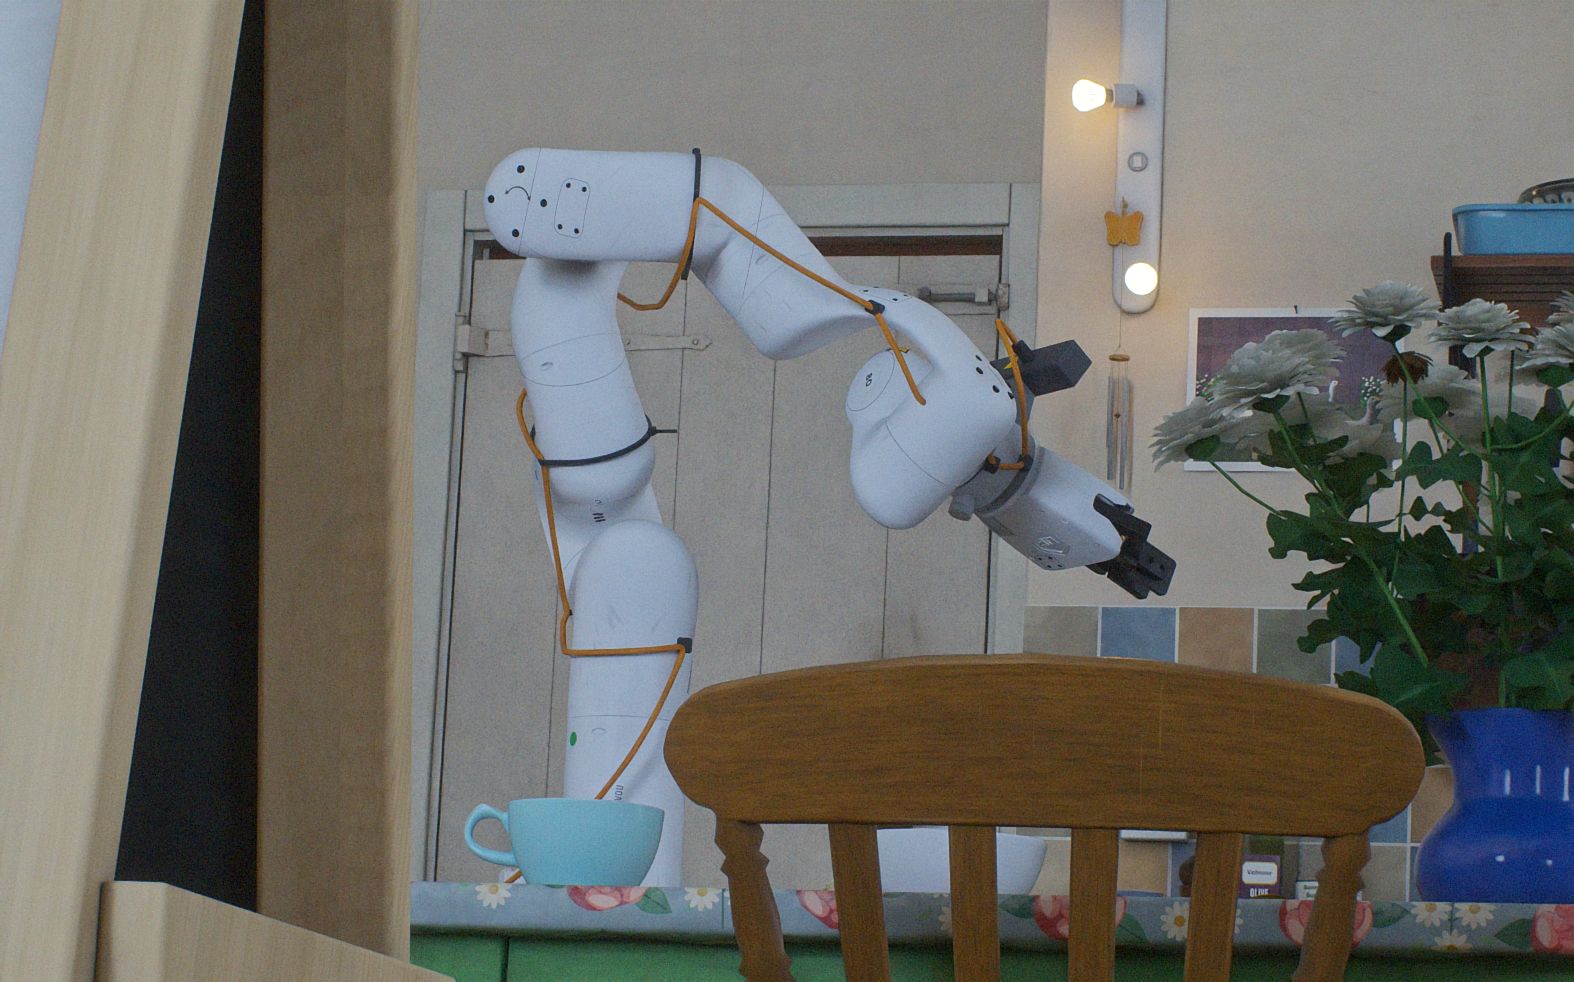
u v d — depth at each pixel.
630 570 3.229
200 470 1.171
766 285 3.179
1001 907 2.695
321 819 1.159
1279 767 2.409
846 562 6.082
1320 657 5.403
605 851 2.870
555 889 2.777
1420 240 5.489
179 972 0.922
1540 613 3.218
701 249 3.176
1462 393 3.252
